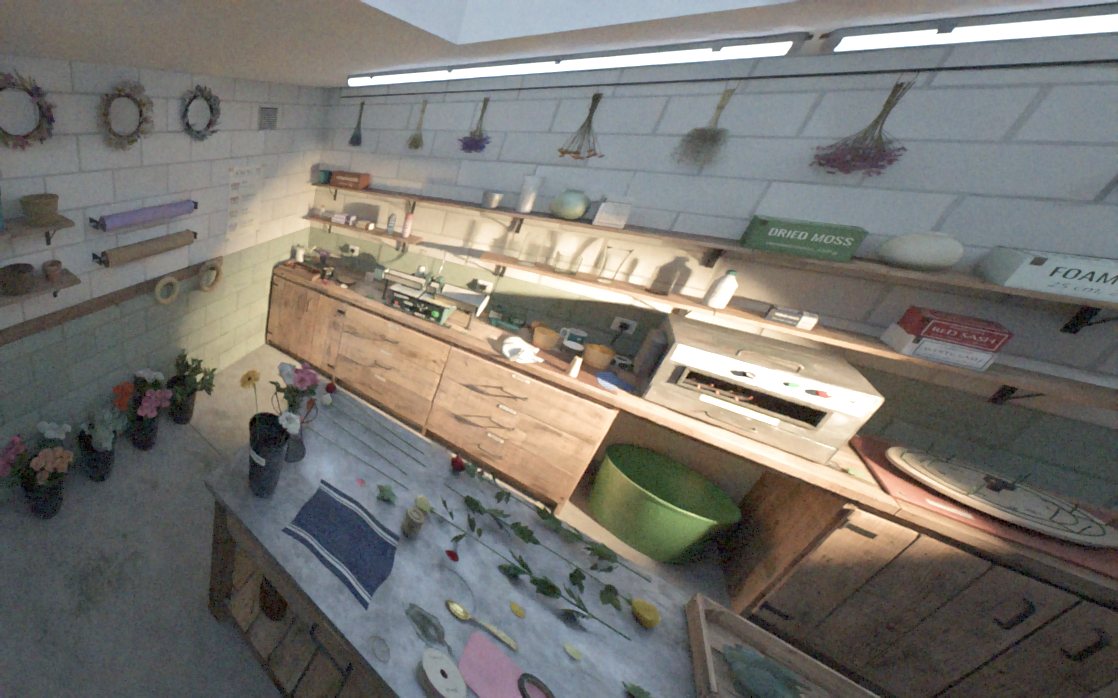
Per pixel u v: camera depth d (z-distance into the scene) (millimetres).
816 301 1624
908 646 1319
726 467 1900
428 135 2654
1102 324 1234
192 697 1413
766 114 1623
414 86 2657
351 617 992
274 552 1140
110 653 1529
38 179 1727
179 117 2174
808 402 1420
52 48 1396
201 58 1617
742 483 1871
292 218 3339
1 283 1668
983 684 1229
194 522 2026
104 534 1967
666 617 993
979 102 1305
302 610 1107
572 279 2070
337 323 2914
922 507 1274
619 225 1907
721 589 1742
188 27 1073
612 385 1855
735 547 1797
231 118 2463
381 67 1883
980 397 1405
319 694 1284
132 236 2189
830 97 1507
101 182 1951
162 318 2561
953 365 1344
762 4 855
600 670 897
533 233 2317
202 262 2655
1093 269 1149
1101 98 1174
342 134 3154
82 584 1755
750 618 1625
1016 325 1333
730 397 1629
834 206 1548
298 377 1343
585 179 2093
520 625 977
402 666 903
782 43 1140
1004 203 1308
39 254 1834
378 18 974
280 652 1385
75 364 2173
